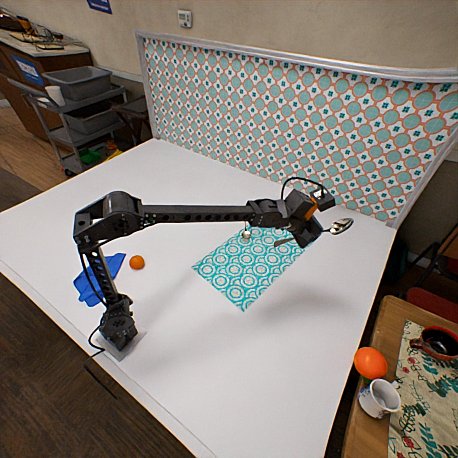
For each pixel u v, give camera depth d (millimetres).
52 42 2856
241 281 1123
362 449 780
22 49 2623
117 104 2890
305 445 741
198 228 1357
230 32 1997
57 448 1365
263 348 930
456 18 1444
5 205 2682
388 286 2089
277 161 1580
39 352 1669
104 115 2772
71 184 1604
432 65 1534
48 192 1542
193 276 1141
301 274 1163
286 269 1180
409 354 970
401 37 1535
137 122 3171
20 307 1886
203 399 814
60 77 2595
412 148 1158
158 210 617
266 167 1649
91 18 2662
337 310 1043
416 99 1061
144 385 838
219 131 1698
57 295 1060
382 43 1580
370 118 1183
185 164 1803
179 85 1671
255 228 1361
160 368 875
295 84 1280
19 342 1713
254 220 713
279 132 1469
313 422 778
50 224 1351
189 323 989
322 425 774
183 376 860
